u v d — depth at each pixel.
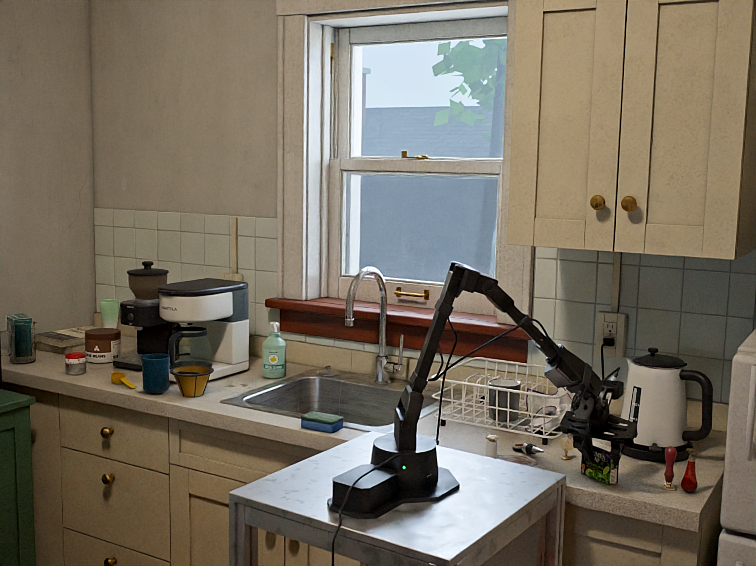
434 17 2.622
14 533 2.614
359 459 1.855
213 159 2.993
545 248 2.418
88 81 3.239
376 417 2.604
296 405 2.663
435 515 1.568
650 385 1.989
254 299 2.959
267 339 2.678
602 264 2.342
